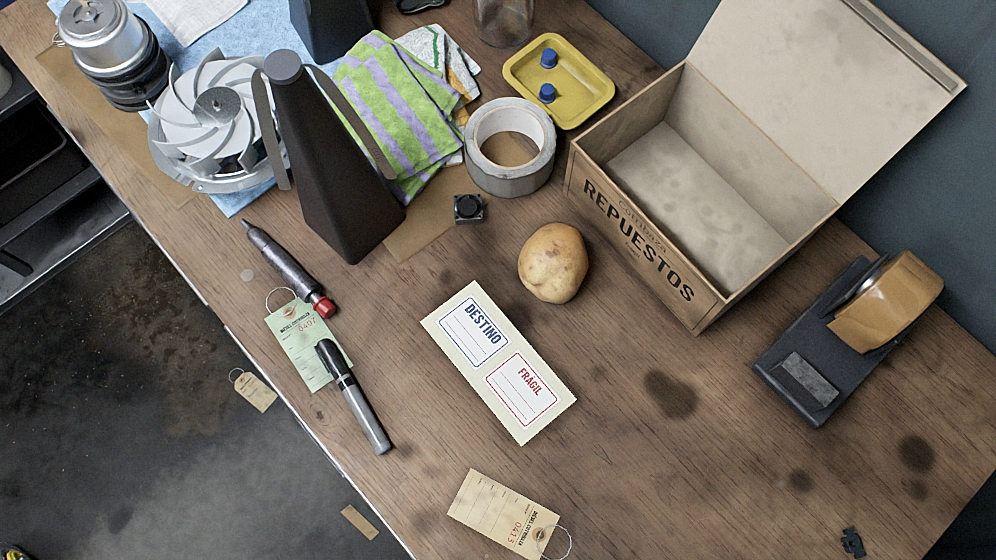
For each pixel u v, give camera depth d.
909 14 0.594
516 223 0.824
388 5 0.927
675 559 0.704
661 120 0.863
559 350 0.774
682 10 0.808
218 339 1.678
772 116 0.719
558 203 0.833
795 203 0.760
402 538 0.708
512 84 0.862
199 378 1.647
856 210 0.804
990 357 0.776
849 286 0.745
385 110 0.807
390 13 0.922
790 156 0.724
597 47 0.908
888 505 0.723
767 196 0.793
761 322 0.787
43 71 0.888
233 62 0.790
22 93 1.373
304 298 0.772
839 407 0.756
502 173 0.791
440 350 0.773
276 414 1.621
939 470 0.735
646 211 0.828
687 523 0.715
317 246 0.812
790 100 0.698
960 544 1.125
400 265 0.805
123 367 1.653
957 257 0.733
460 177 0.843
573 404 0.754
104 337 1.677
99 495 1.557
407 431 0.743
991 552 1.042
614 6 0.900
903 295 0.672
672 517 0.717
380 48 0.816
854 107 0.655
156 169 0.843
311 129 0.608
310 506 1.554
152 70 0.843
